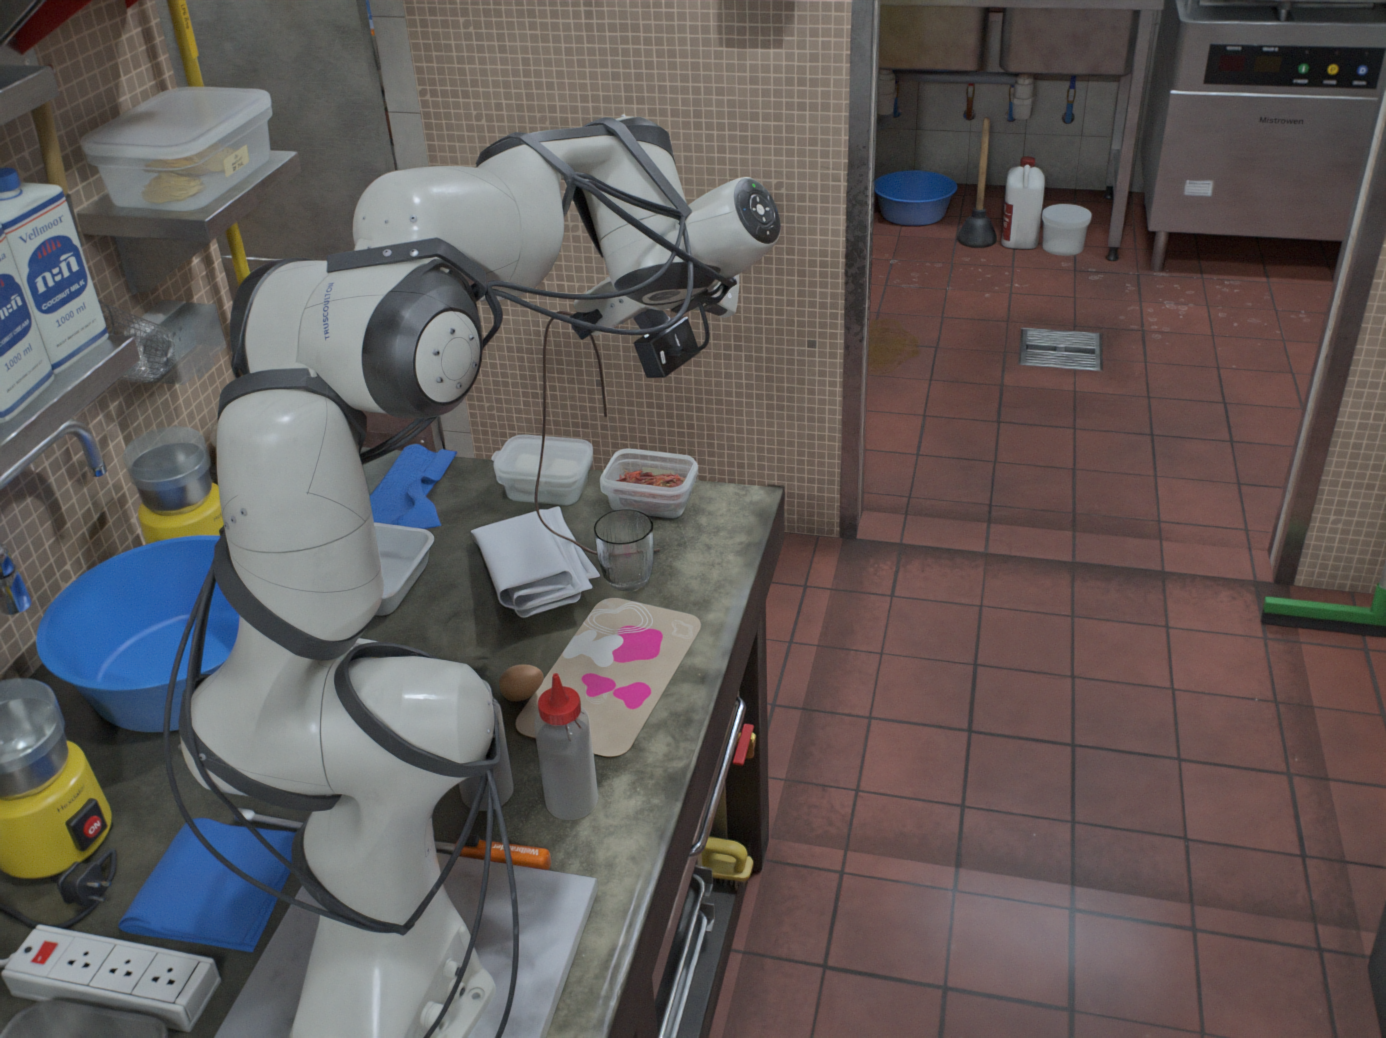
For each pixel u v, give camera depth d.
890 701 2.741
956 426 3.613
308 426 0.965
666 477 1.994
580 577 1.767
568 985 1.308
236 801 1.529
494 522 1.968
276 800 1.084
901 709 2.720
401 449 3.325
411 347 0.955
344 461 0.992
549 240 1.128
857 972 2.211
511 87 2.780
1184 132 4.060
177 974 1.296
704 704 1.629
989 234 4.551
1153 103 4.486
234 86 2.878
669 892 1.470
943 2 4.074
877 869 2.386
